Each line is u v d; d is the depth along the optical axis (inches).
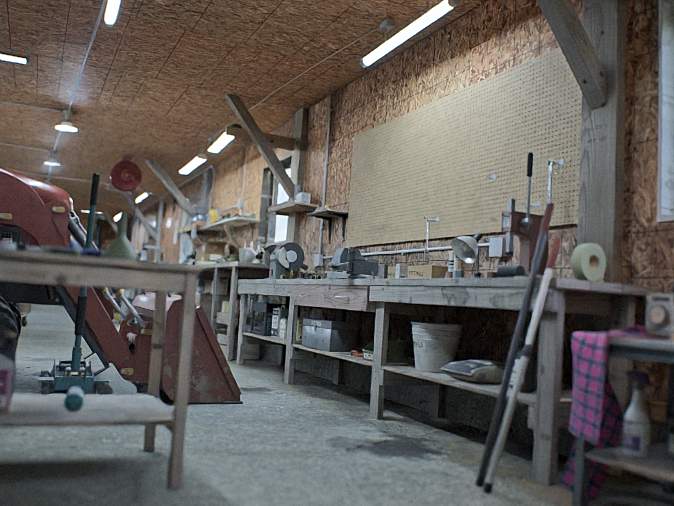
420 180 166.53
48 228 134.03
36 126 298.83
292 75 209.62
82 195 524.64
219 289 283.75
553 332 91.31
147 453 92.69
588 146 114.03
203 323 138.18
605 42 112.33
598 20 114.21
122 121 281.16
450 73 160.24
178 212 450.28
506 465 100.10
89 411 78.97
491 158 140.96
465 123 150.92
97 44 191.93
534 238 114.89
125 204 564.52
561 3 107.09
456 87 157.32
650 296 85.37
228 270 260.38
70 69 215.89
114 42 189.67
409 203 170.38
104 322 138.58
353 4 155.97
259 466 90.29
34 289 140.91
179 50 193.43
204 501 73.09
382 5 155.43
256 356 244.67
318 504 75.05
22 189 131.71
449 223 153.08
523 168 131.21
